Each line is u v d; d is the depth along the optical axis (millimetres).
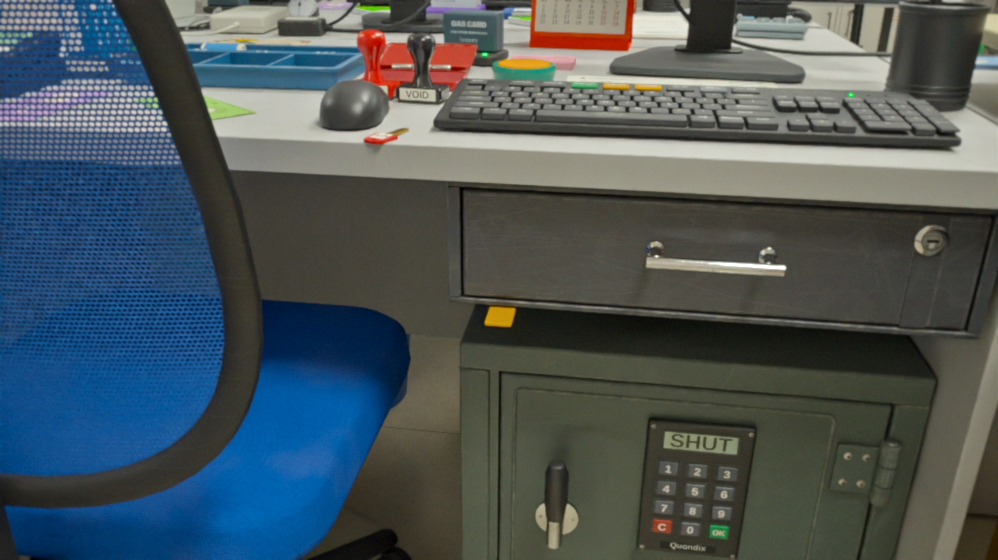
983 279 683
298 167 720
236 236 536
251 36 1321
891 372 809
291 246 1405
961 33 795
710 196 691
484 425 897
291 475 756
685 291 726
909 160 661
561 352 848
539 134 733
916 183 646
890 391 809
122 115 482
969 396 736
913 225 674
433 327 1424
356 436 843
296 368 919
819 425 837
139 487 619
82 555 727
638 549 932
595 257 727
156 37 448
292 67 897
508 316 746
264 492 733
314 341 977
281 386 884
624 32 1189
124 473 618
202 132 485
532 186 711
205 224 535
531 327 893
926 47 809
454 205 729
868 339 872
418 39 822
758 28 1323
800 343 863
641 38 1314
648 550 931
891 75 849
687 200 698
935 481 797
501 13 1075
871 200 656
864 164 649
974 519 1423
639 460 886
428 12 1559
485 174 696
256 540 708
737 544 897
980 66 1064
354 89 747
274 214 1386
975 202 645
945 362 792
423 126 758
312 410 848
